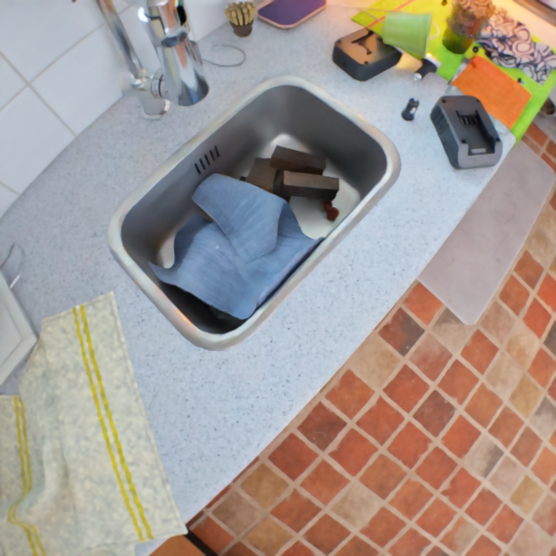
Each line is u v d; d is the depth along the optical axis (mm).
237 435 411
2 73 328
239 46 556
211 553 1103
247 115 546
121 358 431
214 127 511
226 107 522
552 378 1251
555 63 530
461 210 475
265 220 543
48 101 418
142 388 426
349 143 561
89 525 365
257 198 550
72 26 356
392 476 1191
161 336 441
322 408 1261
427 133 506
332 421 1248
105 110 528
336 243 463
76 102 464
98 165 504
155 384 427
